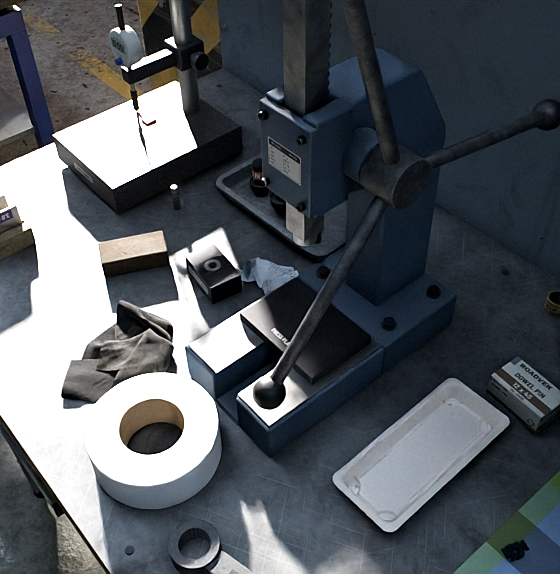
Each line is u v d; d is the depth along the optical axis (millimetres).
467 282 1102
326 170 742
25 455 954
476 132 1088
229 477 892
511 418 937
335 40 1233
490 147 1081
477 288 1093
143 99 1368
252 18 1384
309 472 893
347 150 742
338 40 1227
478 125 1079
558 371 985
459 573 802
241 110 1437
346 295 1009
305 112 710
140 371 976
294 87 702
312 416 916
